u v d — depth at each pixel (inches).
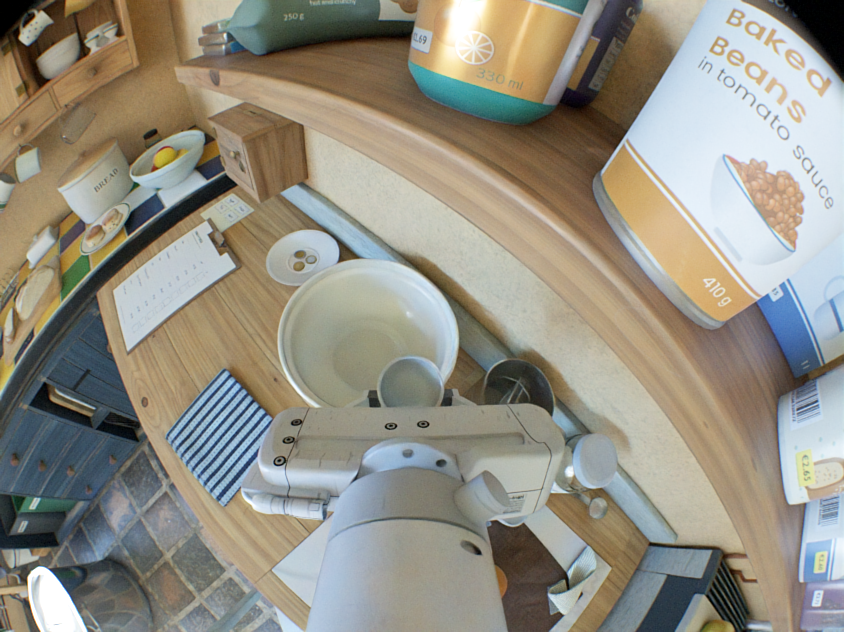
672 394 2.69
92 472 31.52
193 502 14.69
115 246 19.44
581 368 14.74
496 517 6.46
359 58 4.37
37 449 18.41
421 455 6.10
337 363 19.12
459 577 3.14
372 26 5.08
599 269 2.61
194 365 17.85
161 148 20.64
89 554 30.72
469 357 21.06
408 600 2.73
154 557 35.90
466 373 20.58
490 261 14.73
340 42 5.30
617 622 14.38
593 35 2.74
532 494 6.16
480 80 2.64
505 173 2.79
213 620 34.04
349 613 2.65
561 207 2.73
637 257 2.62
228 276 20.70
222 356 18.43
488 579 3.39
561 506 18.00
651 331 2.53
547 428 6.80
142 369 16.95
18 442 14.71
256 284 20.77
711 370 2.33
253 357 18.77
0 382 11.24
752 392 2.45
